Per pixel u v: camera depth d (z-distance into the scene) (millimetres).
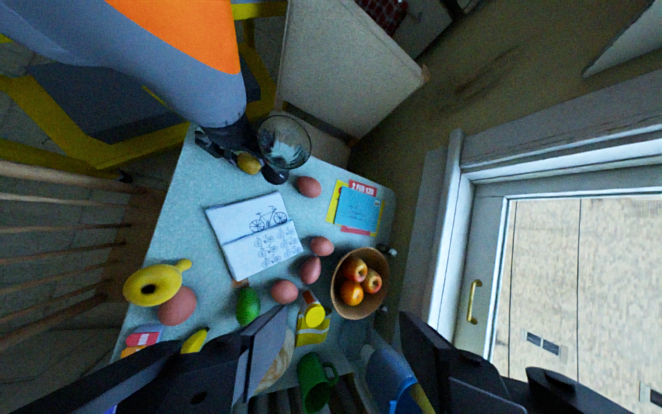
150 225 536
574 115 304
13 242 674
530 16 419
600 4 319
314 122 939
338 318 528
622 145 263
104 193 783
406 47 728
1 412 459
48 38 100
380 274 542
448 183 463
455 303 478
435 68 678
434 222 503
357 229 552
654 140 241
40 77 512
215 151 319
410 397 369
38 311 704
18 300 681
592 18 324
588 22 327
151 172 854
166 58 121
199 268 364
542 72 373
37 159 476
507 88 428
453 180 463
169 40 112
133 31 101
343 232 531
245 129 259
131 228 516
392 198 628
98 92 566
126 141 665
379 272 544
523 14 435
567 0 363
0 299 662
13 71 667
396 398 322
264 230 411
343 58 433
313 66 468
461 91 546
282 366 435
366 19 361
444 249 448
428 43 696
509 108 413
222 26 129
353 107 582
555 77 352
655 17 222
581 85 316
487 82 477
